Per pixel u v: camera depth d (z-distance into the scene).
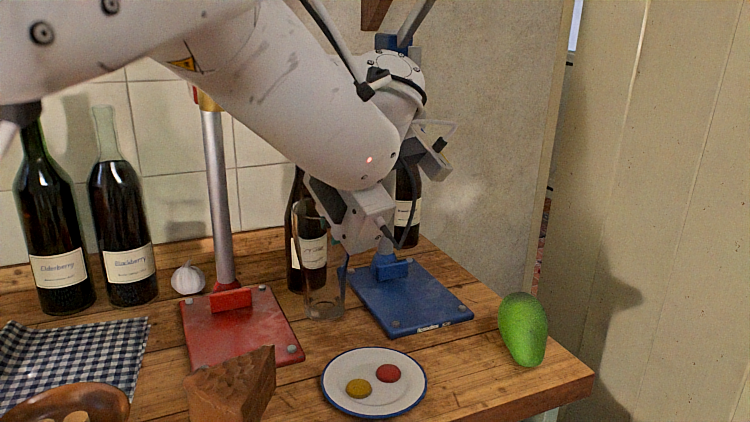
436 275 0.914
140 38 0.173
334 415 0.601
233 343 0.699
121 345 0.705
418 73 0.521
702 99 0.857
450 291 0.864
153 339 0.726
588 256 1.146
